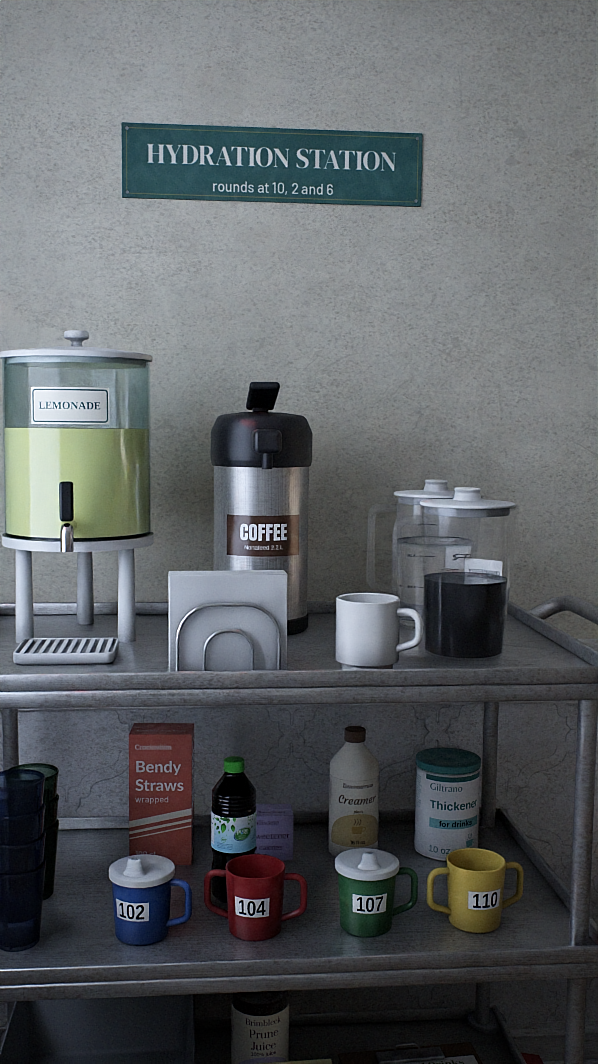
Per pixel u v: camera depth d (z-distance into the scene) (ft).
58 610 5.701
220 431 5.148
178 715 6.105
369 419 6.046
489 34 5.892
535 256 6.042
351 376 6.012
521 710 6.297
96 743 6.076
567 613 6.274
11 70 5.674
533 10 5.902
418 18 5.847
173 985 4.289
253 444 4.890
